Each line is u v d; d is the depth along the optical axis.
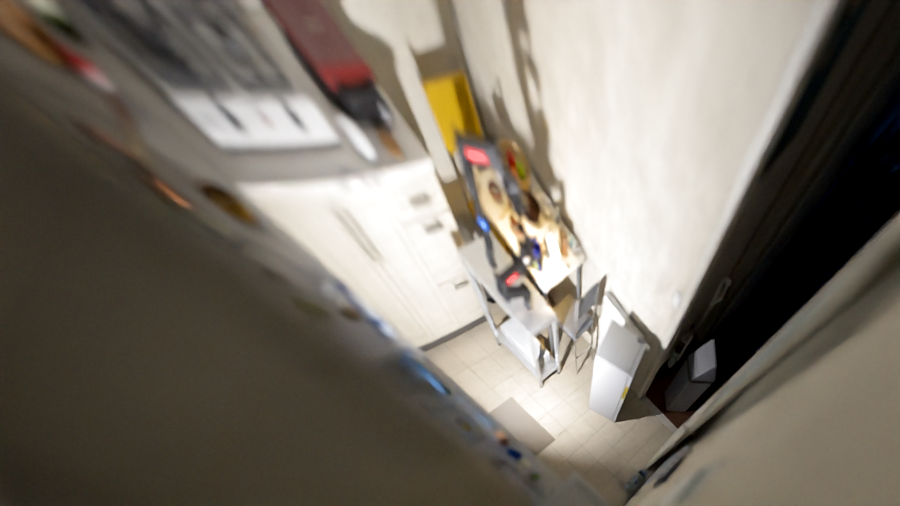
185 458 0.347
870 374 0.638
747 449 0.848
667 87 1.513
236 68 1.581
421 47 2.047
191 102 1.517
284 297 0.365
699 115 1.475
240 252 0.366
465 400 1.619
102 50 1.546
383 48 1.962
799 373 1.127
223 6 1.604
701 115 1.471
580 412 2.804
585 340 2.987
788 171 2.280
